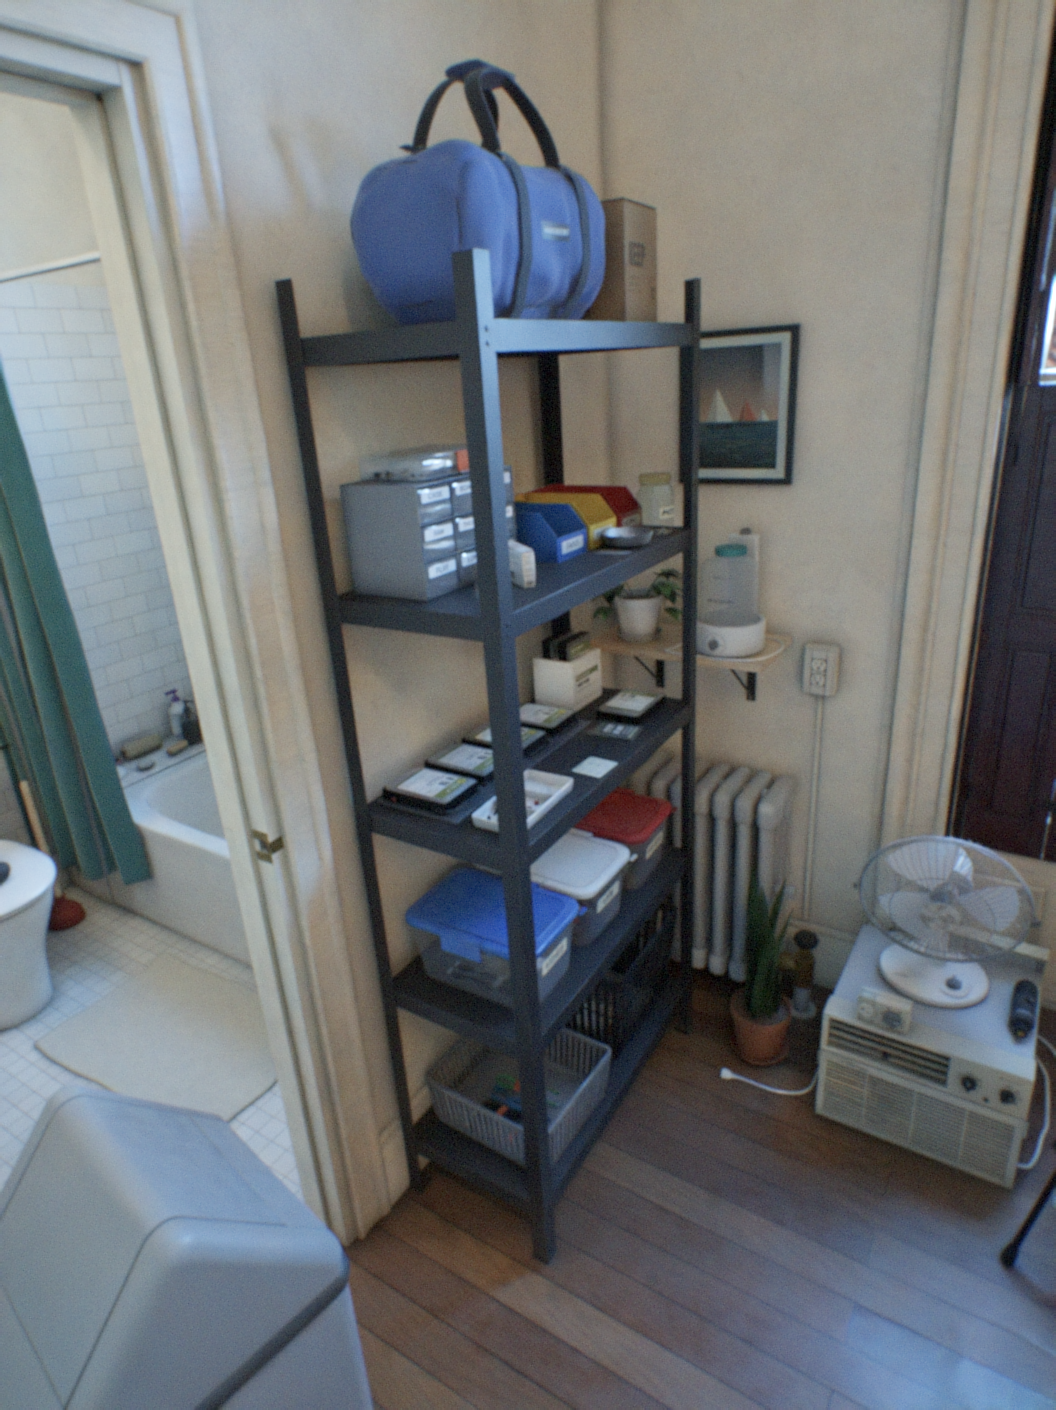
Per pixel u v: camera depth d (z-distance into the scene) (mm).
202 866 2614
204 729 1414
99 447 3014
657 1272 1682
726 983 2447
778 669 2183
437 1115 1889
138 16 1032
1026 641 2032
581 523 1628
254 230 1226
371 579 1408
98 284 2928
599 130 1962
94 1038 2393
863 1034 1872
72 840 2799
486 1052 2008
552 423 1917
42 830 2826
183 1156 1084
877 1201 1793
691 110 1859
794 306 1879
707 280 1959
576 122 1878
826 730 2168
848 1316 1583
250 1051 2308
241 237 1210
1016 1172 1835
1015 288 1645
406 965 1759
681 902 2174
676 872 2029
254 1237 982
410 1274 1710
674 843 2260
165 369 1169
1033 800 2145
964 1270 1648
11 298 2704
